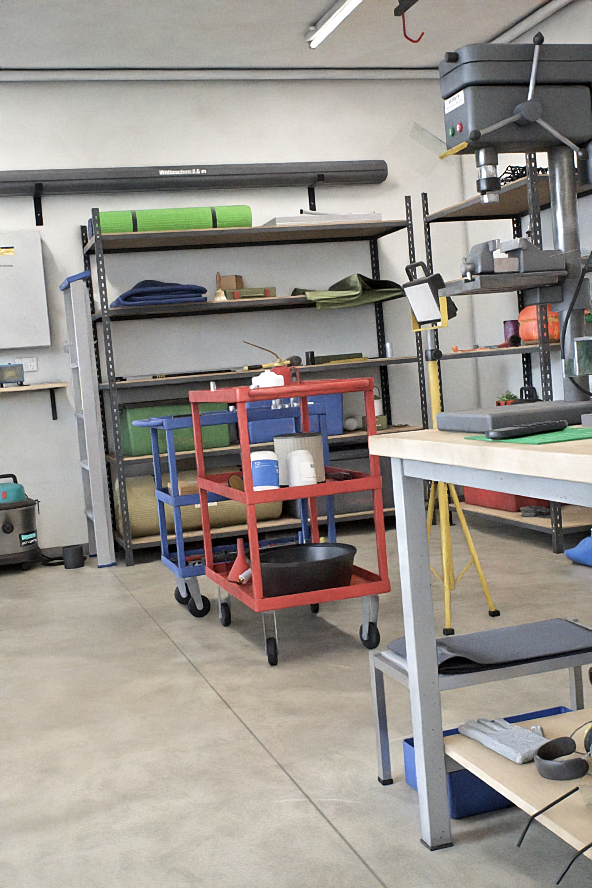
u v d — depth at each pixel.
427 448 1.814
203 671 3.476
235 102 6.283
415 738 2.084
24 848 2.240
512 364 6.361
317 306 5.834
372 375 6.600
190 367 6.268
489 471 1.684
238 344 6.346
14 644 4.082
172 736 2.866
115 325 6.132
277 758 2.635
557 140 1.913
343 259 6.515
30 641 4.109
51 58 5.748
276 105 6.355
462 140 1.891
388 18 5.569
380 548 3.499
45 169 5.872
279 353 6.422
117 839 2.244
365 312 6.570
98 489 5.632
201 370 6.069
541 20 5.640
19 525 5.682
